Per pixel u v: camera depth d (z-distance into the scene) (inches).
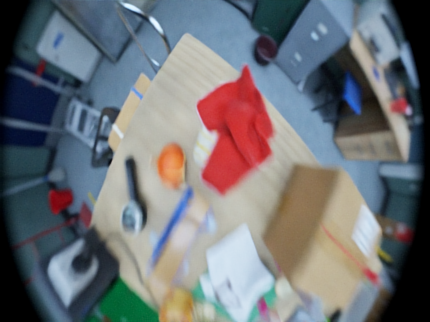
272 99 46.53
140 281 11.23
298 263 6.20
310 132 46.27
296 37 31.83
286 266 6.93
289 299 11.24
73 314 4.41
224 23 47.57
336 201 5.87
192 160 11.76
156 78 12.00
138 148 11.75
